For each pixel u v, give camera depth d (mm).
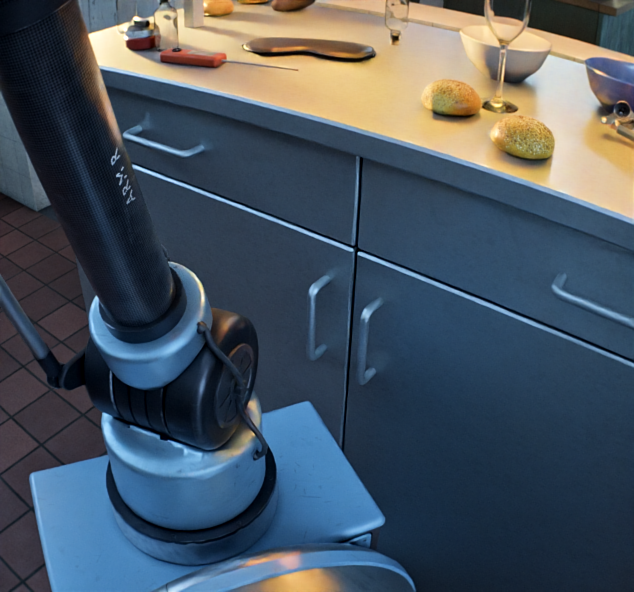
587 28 2222
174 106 958
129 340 550
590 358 721
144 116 1010
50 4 325
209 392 583
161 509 651
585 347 720
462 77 943
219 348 588
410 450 981
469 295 795
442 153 703
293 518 752
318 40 1042
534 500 871
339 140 775
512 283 746
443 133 750
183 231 1077
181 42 1090
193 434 590
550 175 668
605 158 718
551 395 778
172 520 658
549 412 791
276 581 596
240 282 1045
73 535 710
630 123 773
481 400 852
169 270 548
